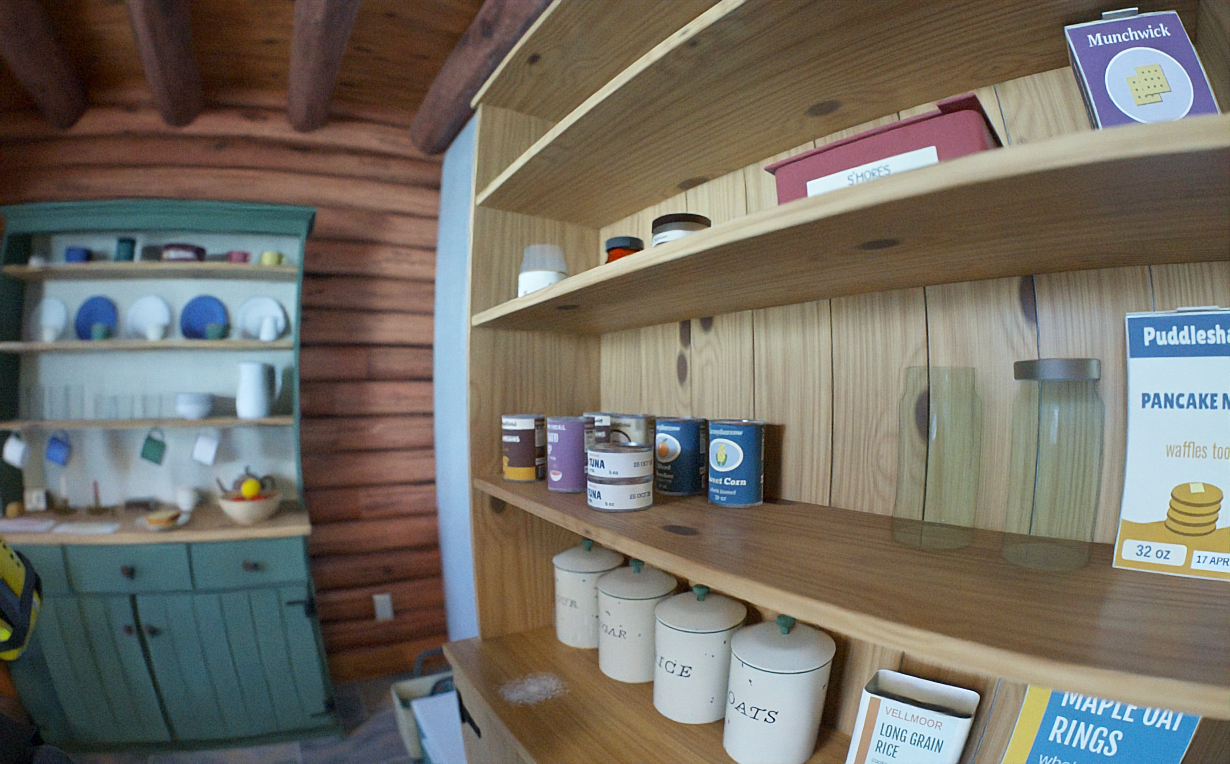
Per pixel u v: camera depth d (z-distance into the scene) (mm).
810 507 600
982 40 315
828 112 517
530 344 941
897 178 260
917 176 248
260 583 1299
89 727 840
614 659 749
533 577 946
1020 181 203
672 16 616
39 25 574
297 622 1361
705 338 788
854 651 554
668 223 680
